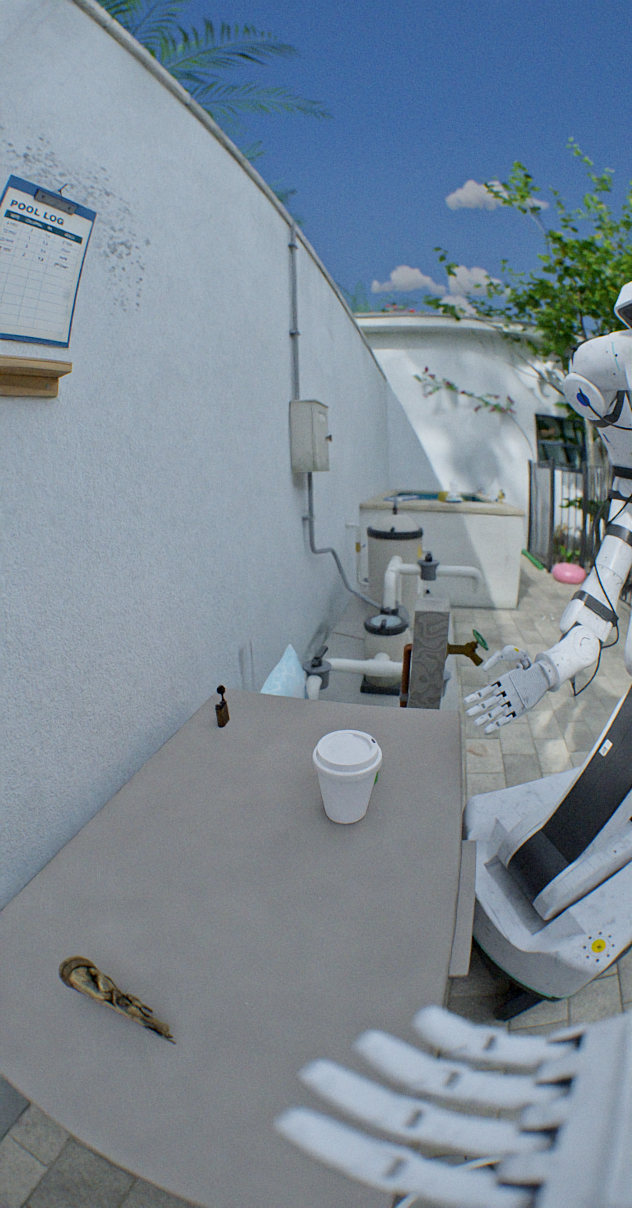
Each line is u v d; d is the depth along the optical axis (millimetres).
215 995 226
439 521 2970
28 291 341
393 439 5151
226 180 728
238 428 1116
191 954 280
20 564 464
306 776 623
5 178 169
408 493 5145
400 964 269
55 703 529
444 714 776
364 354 3286
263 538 1352
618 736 452
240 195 834
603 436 575
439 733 715
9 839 369
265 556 1377
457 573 1802
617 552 610
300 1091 108
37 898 294
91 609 622
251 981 252
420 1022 62
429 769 617
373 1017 200
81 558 593
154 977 235
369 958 283
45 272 353
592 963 249
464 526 2927
